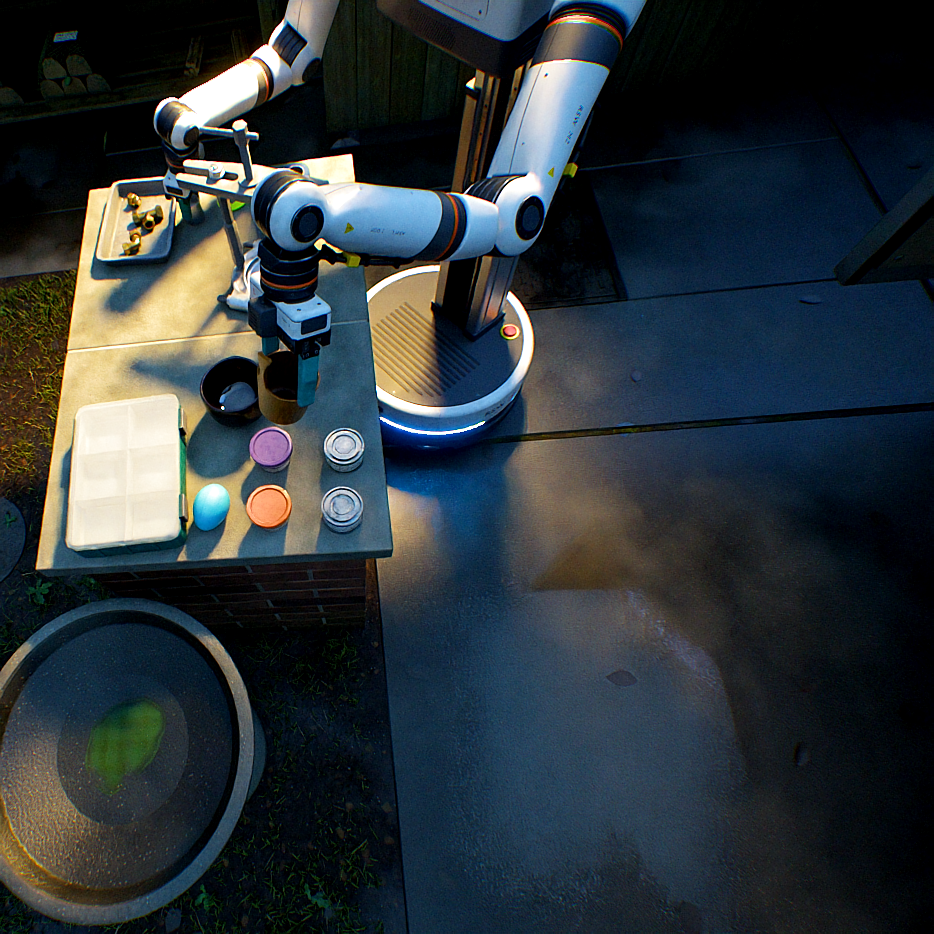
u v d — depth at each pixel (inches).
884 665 58.97
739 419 70.87
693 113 90.13
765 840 54.99
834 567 63.03
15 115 106.81
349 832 60.03
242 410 40.45
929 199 43.31
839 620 61.05
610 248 82.69
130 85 105.45
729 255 79.62
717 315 76.43
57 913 36.18
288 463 41.39
